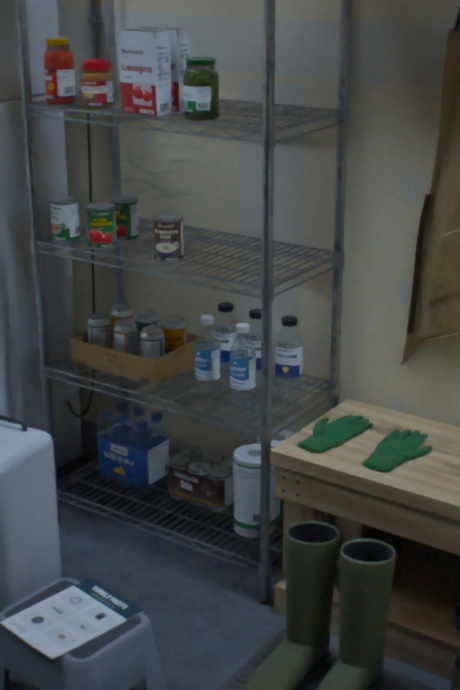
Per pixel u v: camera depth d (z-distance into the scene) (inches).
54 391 133.94
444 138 100.68
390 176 106.16
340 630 95.63
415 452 102.50
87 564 119.11
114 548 122.18
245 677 100.69
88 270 133.13
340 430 106.97
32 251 115.91
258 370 118.95
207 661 103.17
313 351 117.42
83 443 142.72
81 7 121.96
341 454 103.27
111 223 111.63
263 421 104.68
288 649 98.26
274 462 104.36
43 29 120.62
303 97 109.11
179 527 117.30
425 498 95.68
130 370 116.48
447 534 95.90
